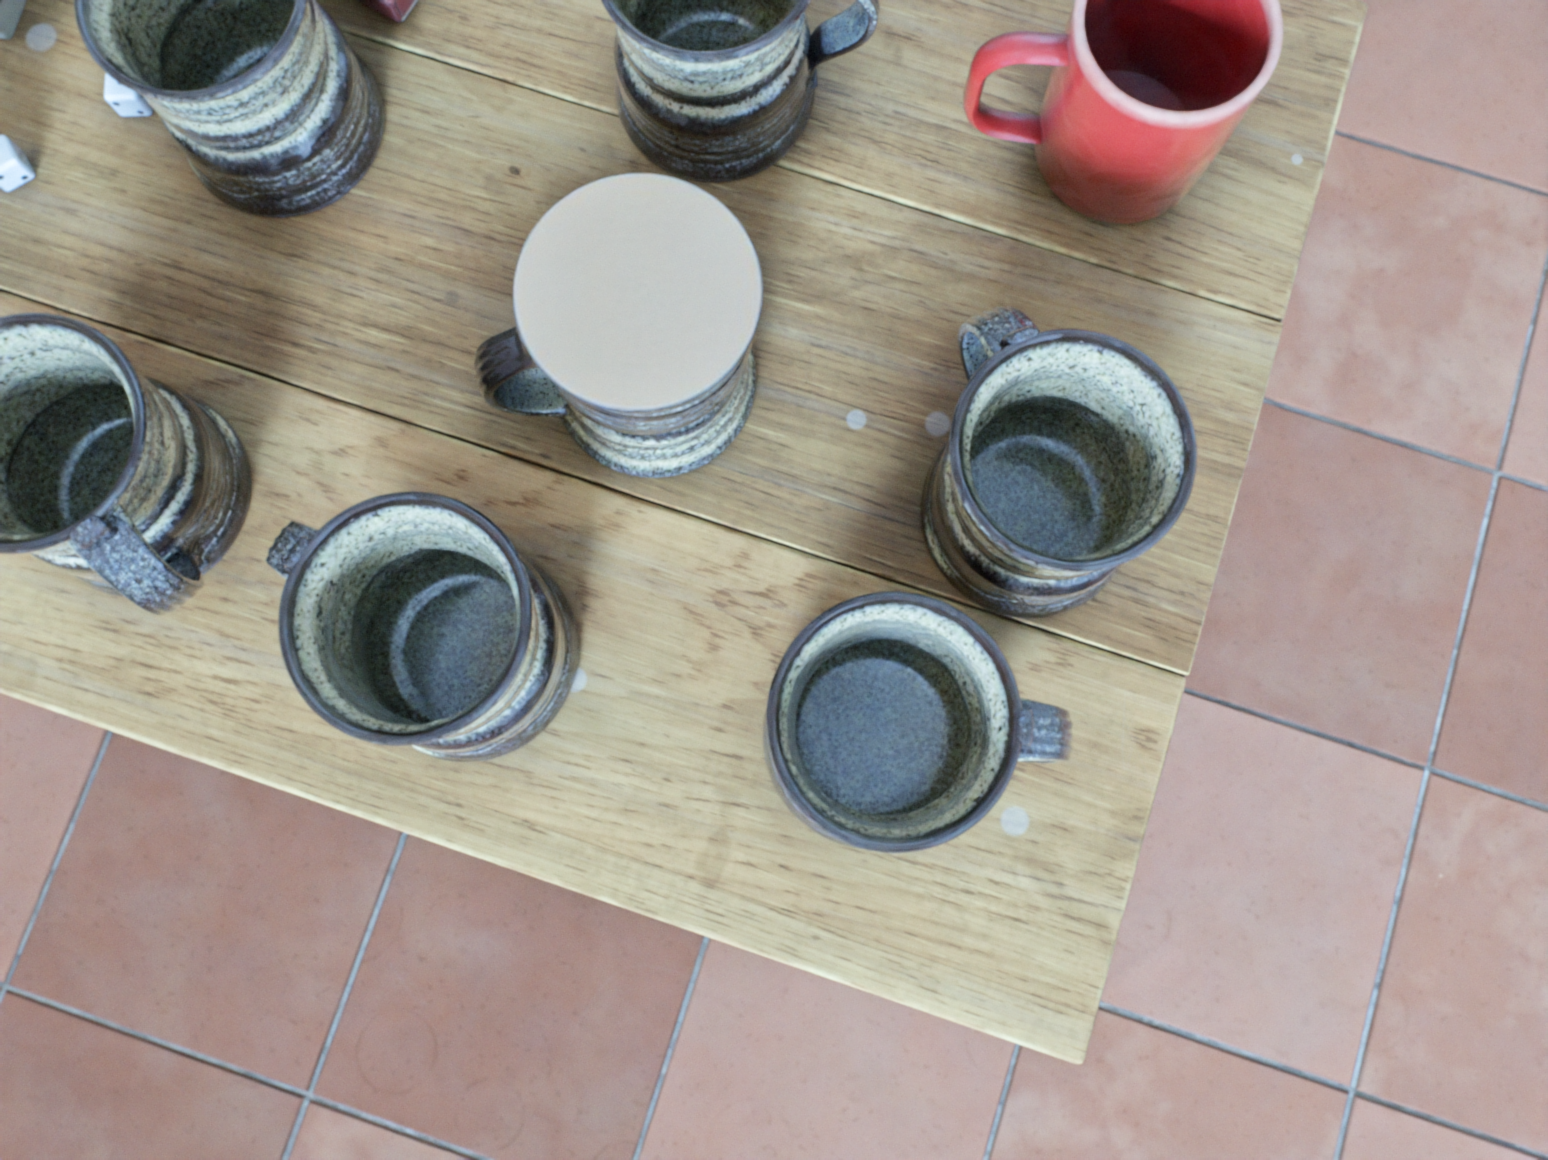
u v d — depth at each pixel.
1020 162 0.582
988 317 0.490
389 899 0.974
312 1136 0.945
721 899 0.525
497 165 0.582
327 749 0.536
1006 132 0.557
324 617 0.469
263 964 0.966
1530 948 0.968
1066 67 0.507
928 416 0.561
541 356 0.465
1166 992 0.963
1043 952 0.522
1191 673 1.004
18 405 0.508
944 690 0.531
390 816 0.531
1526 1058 0.954
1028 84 0.589
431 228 0.576
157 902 0.974
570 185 0.580
